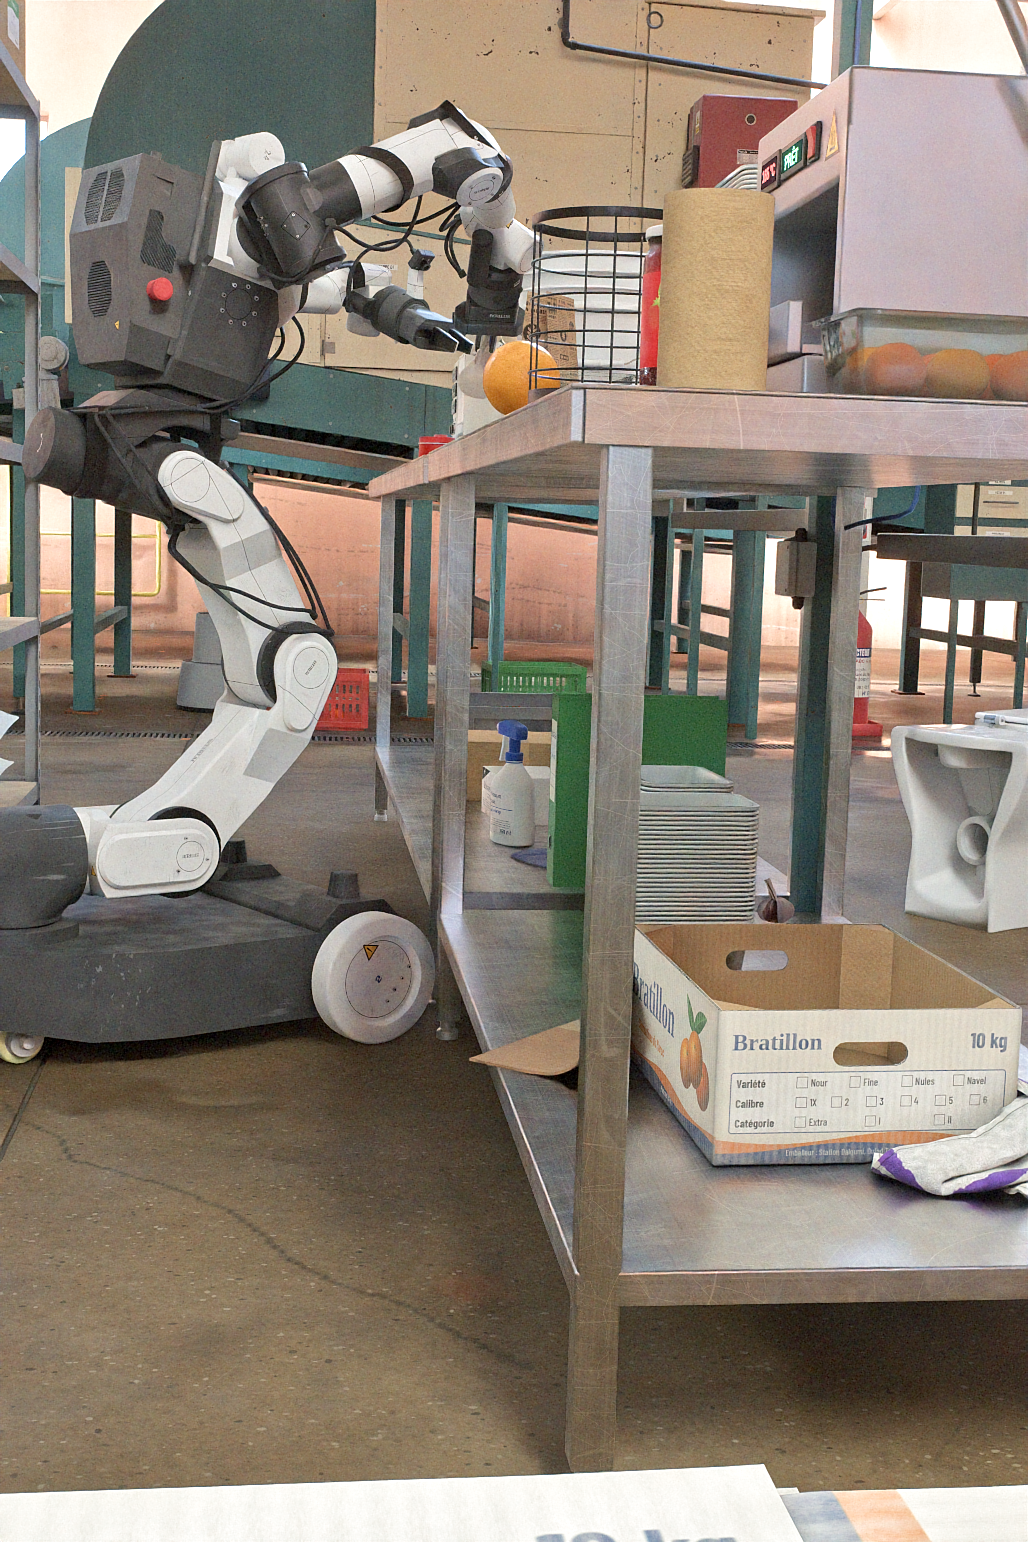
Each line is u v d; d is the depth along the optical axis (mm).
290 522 13540
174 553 2942
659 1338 1916
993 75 1698
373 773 6165
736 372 1481
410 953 2988
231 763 3015
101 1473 1611
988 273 1719
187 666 7951
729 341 1477
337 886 3004
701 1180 1784
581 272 3362
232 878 3238
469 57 7736
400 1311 1961
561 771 3199
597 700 1500
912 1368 1865
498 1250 2135
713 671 11217
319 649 3033
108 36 12983
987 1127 1819
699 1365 1857
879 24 13581
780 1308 2000
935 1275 1590
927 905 4090
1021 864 4009
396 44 7696
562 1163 1819
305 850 4685
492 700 4960
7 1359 1821
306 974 2938
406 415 7710
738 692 8027
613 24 7786
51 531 13354
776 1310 1994
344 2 7667
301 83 7687
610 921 1519
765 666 11787
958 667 12270
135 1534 357
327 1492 375
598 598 1504
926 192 1703
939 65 13668
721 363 1478
